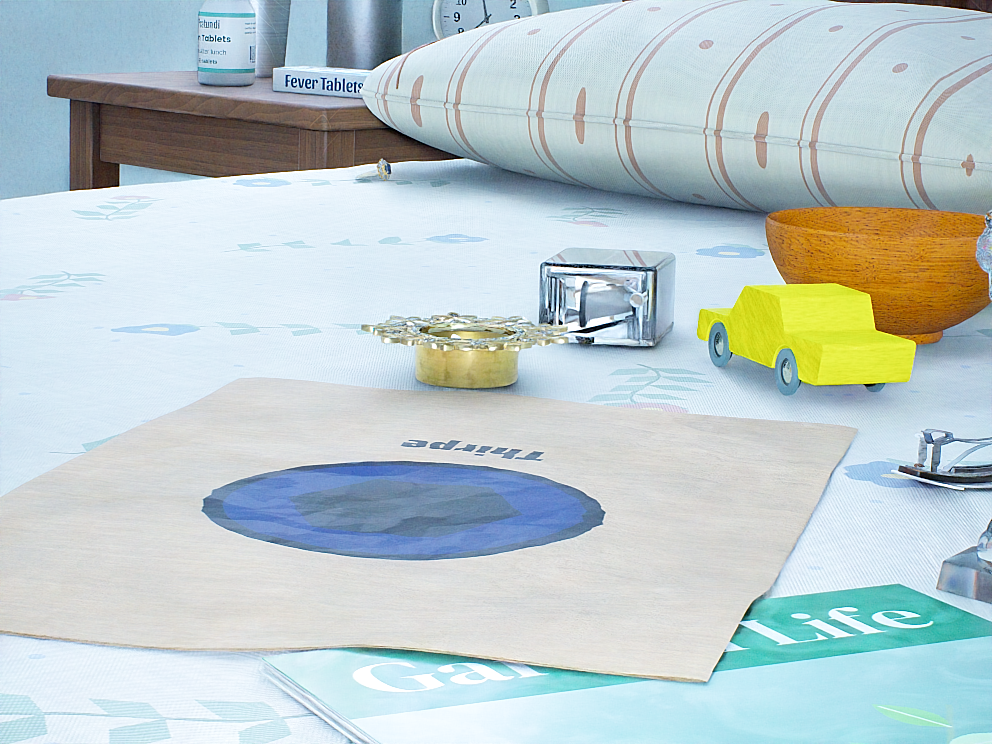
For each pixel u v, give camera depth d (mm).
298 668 616
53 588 698
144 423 917
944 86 1505
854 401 1015
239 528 769
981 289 1122
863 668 632
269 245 1470
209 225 1537
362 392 988
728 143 1582
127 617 674
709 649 638
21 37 2959
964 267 1108
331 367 1059
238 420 931
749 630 662
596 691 606
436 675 614
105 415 938
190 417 932
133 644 649
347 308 1243
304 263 1410
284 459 865
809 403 1009
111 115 2243
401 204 1635
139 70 2808
